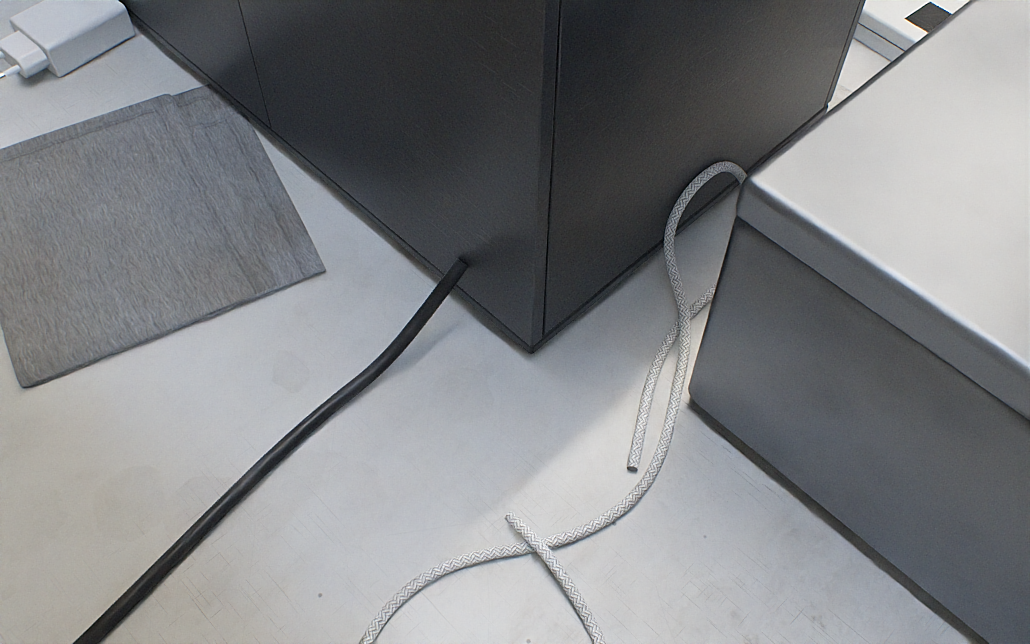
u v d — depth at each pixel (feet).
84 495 1.533
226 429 1.603
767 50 1.607
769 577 1.463
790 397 1.393
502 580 1.458
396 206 1.708
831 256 1.169
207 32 1.887
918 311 1.115
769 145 1.877
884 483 1.343
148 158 1.939
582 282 1.627
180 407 1.627
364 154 1.680
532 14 1.122
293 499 1.532
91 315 1.716
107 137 1.976
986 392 1.121
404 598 1.426
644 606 1.436
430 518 1.515
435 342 1.706
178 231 1.830
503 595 1.445
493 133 1.333
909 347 1.164
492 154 1.367
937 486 1.264
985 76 1.321
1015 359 1.059
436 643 1.403
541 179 1.324
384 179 1.679
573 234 1.495
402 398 1.640
